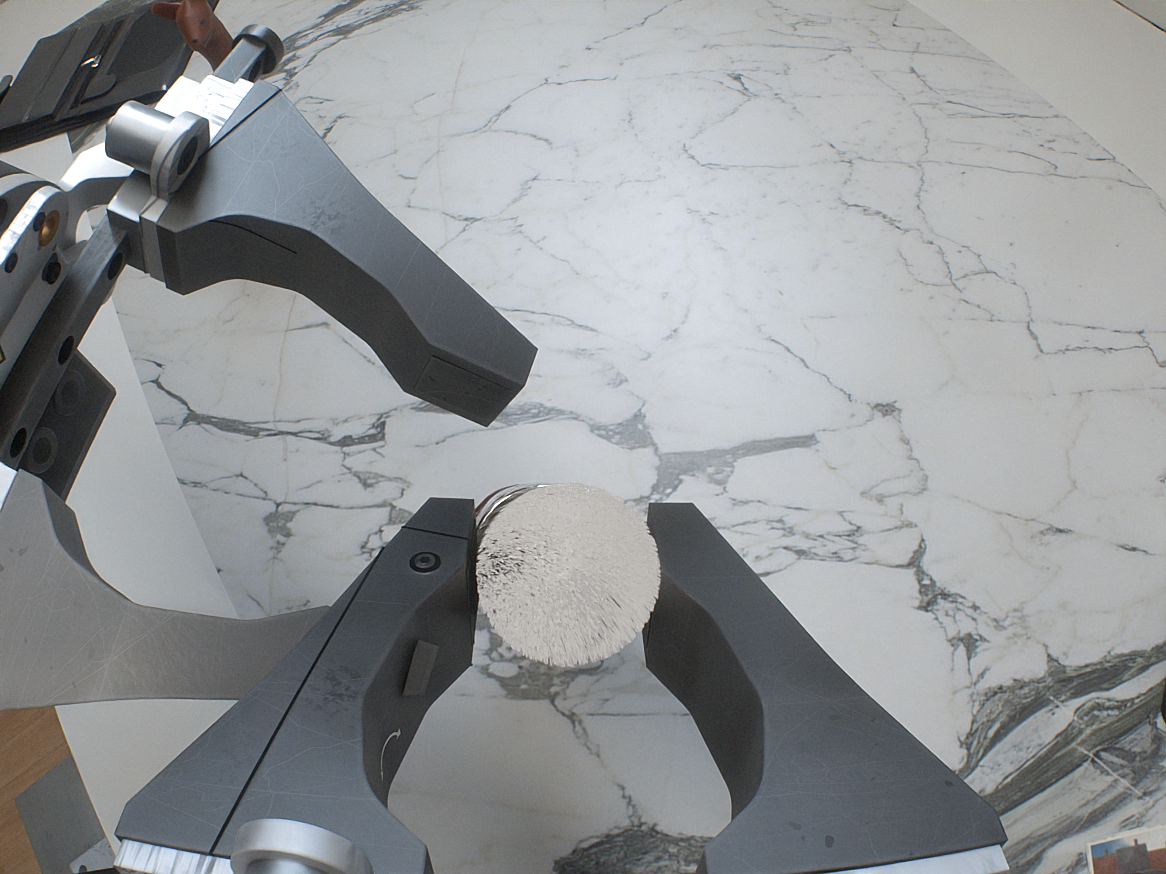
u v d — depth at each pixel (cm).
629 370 29.8
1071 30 36.6
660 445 28.5
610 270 31.8
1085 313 29.0
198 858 7.6
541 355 30.5
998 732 23.1
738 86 35.6
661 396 29.3
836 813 8.7
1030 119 33.6
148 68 41.8
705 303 30.7
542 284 31.8
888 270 30.6
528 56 38.0
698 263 31.5
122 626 10.1
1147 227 30.5
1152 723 22.2
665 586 12.8
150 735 25.8
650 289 31.2
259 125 13.4
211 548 28.6
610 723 24.8
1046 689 23.4
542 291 31.7
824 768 9.3
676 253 31.8
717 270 31.3
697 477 27.9
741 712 11.1
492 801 24.0
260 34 14.7
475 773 24.5
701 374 29.5
